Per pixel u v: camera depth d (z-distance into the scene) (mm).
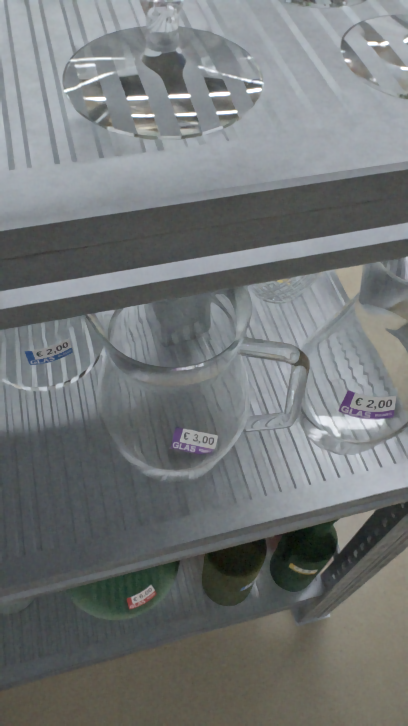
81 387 557
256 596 920
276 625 1113
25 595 479
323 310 619
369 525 704
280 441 529
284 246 204
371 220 205
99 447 520
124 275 194
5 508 485
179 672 1062
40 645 872
